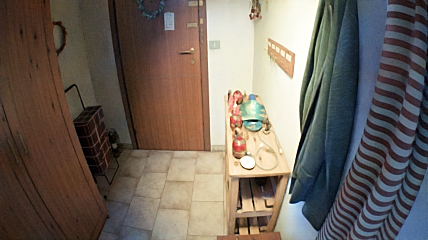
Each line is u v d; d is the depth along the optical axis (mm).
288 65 819
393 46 159
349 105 328
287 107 898
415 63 109
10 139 520
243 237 893
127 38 1756
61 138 947
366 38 297
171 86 1957
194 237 1382
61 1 1287
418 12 87
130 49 1805
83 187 1148
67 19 1432
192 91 1968
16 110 570
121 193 1750
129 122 2182
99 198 1339
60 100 934
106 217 1474
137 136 2257
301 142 523
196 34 1720
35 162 701
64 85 1499
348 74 310
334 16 315
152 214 1563
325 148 378
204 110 2055
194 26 1687
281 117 997
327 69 354
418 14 88
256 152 920
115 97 2065
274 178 1035
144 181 1901
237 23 1666
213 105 2038
